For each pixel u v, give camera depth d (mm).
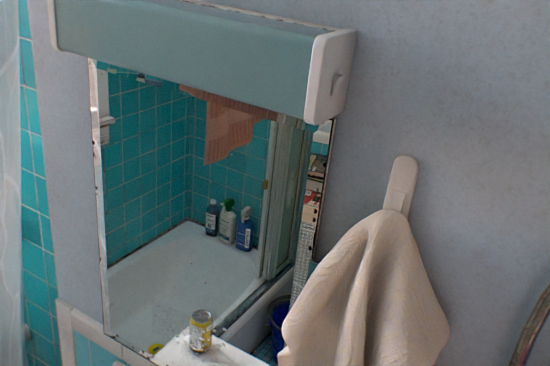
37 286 1448
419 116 581
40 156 1233
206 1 676
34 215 1333
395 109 593
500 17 507
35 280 1442
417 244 635
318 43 524
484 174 565
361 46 589
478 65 532
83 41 700
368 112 611
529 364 612
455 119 562
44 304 1462
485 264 599
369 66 592
